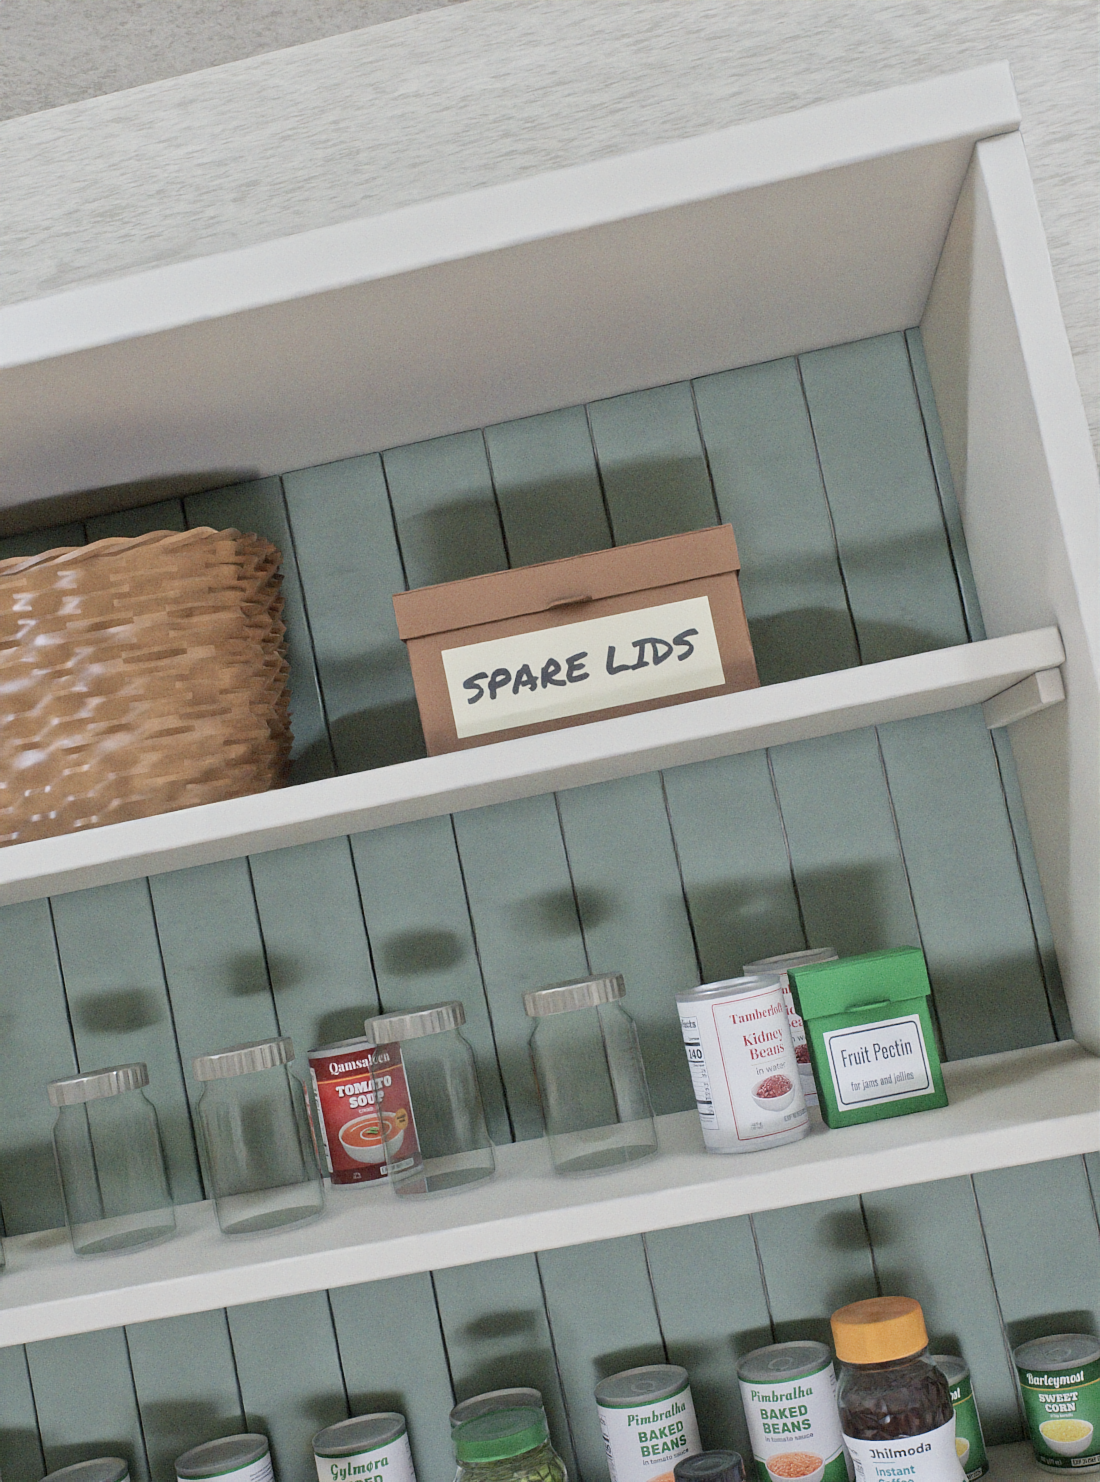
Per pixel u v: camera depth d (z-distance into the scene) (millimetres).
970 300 1171
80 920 1488
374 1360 1439
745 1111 1176
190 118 1528
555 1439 1418
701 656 1186
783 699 1111
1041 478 1057
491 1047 1441
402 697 1465
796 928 1416
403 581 1471
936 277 1291
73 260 1535
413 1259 1121
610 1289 1419
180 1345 1459
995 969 1396
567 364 1339
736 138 1050
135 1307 1141
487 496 1465
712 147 1051
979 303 1141
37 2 1371
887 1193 1397
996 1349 1381
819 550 1430
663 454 1449
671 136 1476
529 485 1461
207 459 1400
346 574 1476
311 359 1204
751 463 1440
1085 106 1436
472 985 1445
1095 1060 1261
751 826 1425
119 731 1229
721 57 1475
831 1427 1315
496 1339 1428
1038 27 1444
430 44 1506
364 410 1352
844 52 1463
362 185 1507
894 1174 1088
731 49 1474
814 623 1427
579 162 1485
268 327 1123
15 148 1546
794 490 1435
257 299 1081
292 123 1517
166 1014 1475
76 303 1094
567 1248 1425
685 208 1062
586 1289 1422
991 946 1397
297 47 1520
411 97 1505
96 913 1487
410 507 1473
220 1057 1239
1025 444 1085
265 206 1516
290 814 1145
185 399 1236
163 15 1428
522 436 1464
